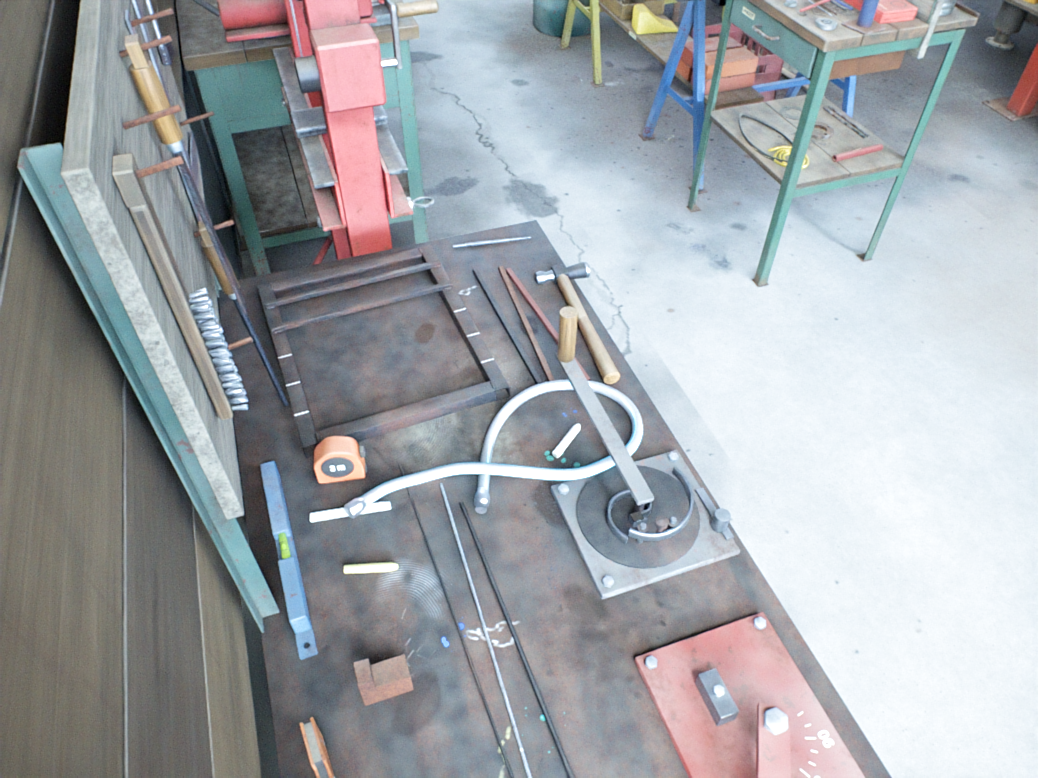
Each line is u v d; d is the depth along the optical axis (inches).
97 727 17.16
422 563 41.64
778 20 91.56
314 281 56.81
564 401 49.90
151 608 23.40
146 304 22.90
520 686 37.04
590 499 43.84
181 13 91.04
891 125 144.34
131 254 22.15
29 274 20.16
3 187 19.84
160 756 20.79
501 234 62.53
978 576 78.78
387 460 46.48
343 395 50.14
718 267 114.00
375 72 53.31
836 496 85.61
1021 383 97.89
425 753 34.89
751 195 127.43
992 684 71.01
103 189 20.66
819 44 86.00
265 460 46.42
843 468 88.32
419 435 47.85
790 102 114.99
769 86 129.97
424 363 52.23
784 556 80.31
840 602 76.71
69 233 22.18
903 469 88.27
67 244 21.93
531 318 55.46
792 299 109.04
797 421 93.22
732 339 103.22
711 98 110.62
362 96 54.18
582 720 35.95
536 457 46.71
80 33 25.47
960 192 128.60
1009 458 89.46
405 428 48.23
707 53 125.17
